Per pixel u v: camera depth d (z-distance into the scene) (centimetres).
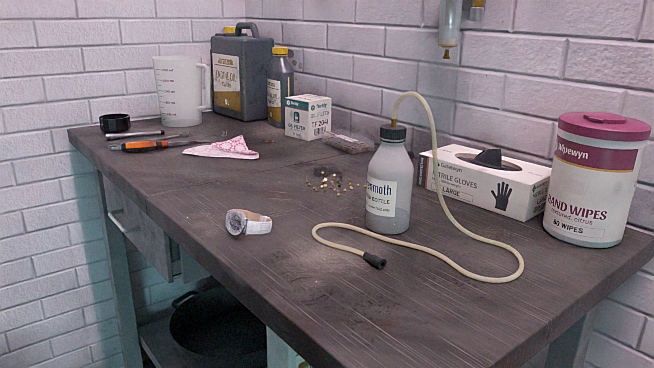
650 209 78.2
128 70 145.4
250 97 146.7
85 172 145.4
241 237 74.0
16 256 139.2
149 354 154.1
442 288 61.5
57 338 153.4
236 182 97.3
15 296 141.9
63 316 152.8
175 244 104.9
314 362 52.2
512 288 61.7
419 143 115.0
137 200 93.5
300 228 77.5
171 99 137.5
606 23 78.0
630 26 75.3
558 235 75.2
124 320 153.8
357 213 83.8
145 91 150.3
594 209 70.6
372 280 63.0
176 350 152.7
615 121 69.0
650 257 77.0
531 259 69.2
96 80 140.4
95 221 151.3
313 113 128.0
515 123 94.5
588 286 62.4
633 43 75.5
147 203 88.6
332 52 133.1
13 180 133.5
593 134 67.7
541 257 69.8
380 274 64.5
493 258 69.3
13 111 129.0
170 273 104.6
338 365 48.6
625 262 68.9
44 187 139.1
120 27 140.5
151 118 151.4
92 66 138.6
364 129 129.1
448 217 82.9
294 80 149.6
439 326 54.0
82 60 136.5
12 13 122.7
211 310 169.4
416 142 115.6
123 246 147.0
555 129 88.4
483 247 72.5
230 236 74.2
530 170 86.8
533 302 58.8
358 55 125.3
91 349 161.9
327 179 100.2
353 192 93.4
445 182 92.2
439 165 92.4
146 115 152.6
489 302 58.6
